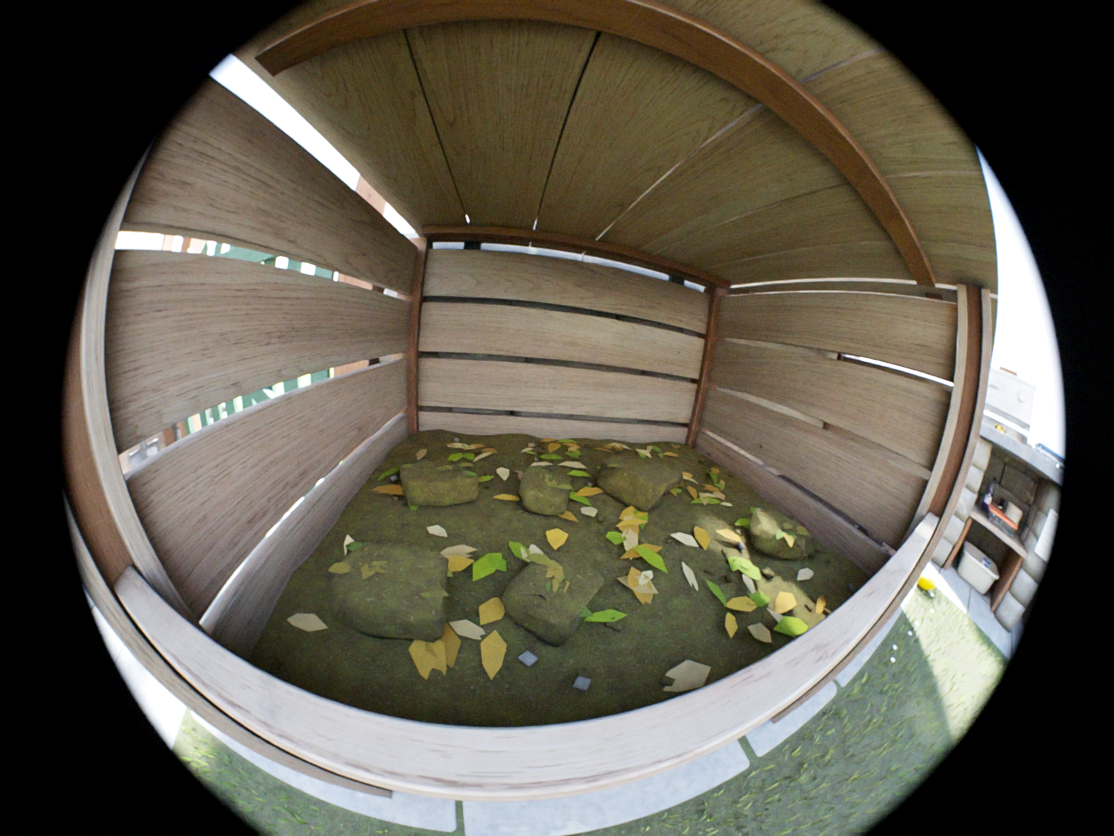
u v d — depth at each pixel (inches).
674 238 16.85
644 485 16.60
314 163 5.01
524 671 7.17
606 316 28.35
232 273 3.77
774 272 16.83
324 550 9.70
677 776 8.52
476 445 23.92
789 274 15.93
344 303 11.42
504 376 26.11
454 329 23.89
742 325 23.39
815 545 13.86
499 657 7.19
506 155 9.10
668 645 8.14
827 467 14.56
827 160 3.89
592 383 27.78
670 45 1.99
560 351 26.26
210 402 4.00
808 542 14.24
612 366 30.37
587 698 6.32
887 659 10.26
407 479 13.91
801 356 16.93
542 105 5.66
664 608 9.85
